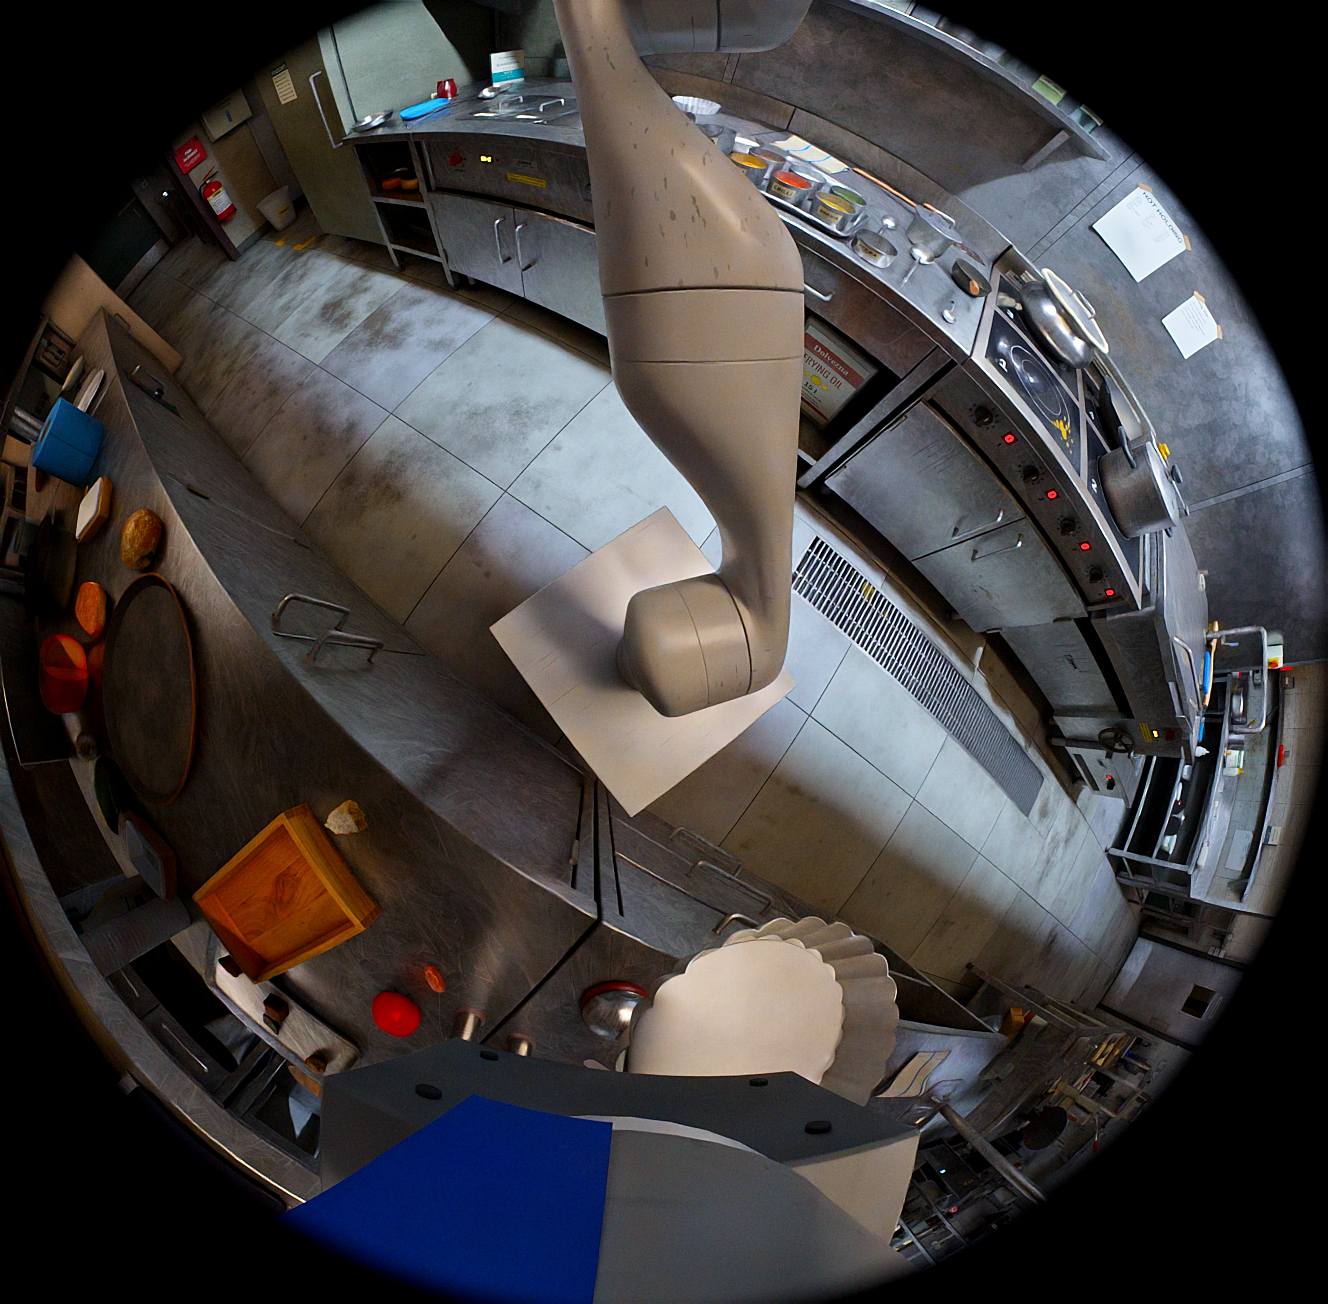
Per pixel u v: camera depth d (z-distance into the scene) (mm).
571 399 1325
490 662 1229
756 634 267
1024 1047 1153
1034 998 1171
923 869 1335
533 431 1301
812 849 1291
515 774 697
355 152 548
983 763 1414
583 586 590
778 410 162
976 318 569
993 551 924
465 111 501
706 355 140
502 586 1251
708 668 266
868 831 1319
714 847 964
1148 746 940
